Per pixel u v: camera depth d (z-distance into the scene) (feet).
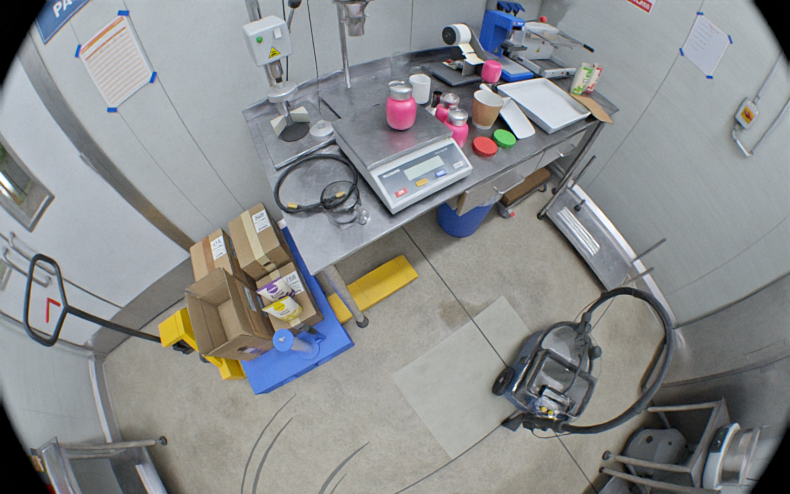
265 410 3.691
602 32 2.834
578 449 3.268
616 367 4.003
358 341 4.401
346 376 4.104
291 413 3.719
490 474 3.231
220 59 2.023
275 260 3.800
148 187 2.484
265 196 4.222
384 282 4.632
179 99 2.029
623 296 4.765
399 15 2.801
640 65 2.598
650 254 4.313
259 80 2.582
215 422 3.423
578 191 5.614
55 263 1.103
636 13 1.944
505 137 2.545
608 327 4.441
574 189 5.670
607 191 4.873
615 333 4.365
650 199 3.850
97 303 2.686
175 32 1.383
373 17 2.663
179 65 1.719
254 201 4.138
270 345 3.631
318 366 4.159
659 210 3.722
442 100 2.281
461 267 5.092
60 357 1.912
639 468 2.277
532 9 3.537
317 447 3.459
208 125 2.579
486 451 3.461
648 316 4.485
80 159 1.354
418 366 4.219
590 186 5.277
